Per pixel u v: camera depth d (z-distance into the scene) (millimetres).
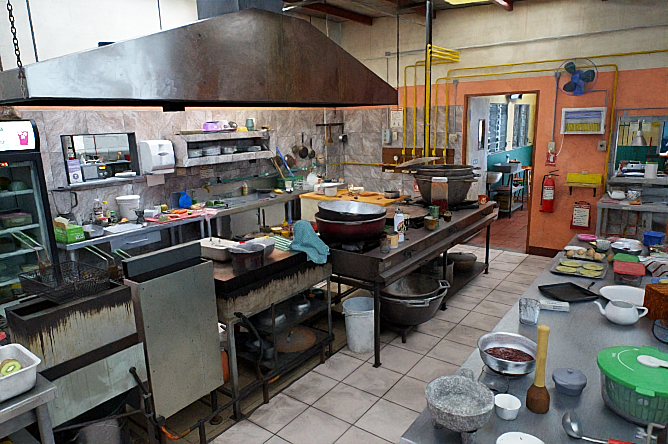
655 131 9033
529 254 5933
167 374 2421
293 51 3099
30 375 1571
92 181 4238
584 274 2546
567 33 5192
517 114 9465
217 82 2625
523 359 1619
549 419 1367
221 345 3400
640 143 4971
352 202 3963
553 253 5752
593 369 1626
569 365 1656
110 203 4395
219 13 3014
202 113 5125
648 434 1092
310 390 3089
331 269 3406
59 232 3595
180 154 4650
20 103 2460
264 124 5911
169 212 4709
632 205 4534
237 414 2797
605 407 1415
